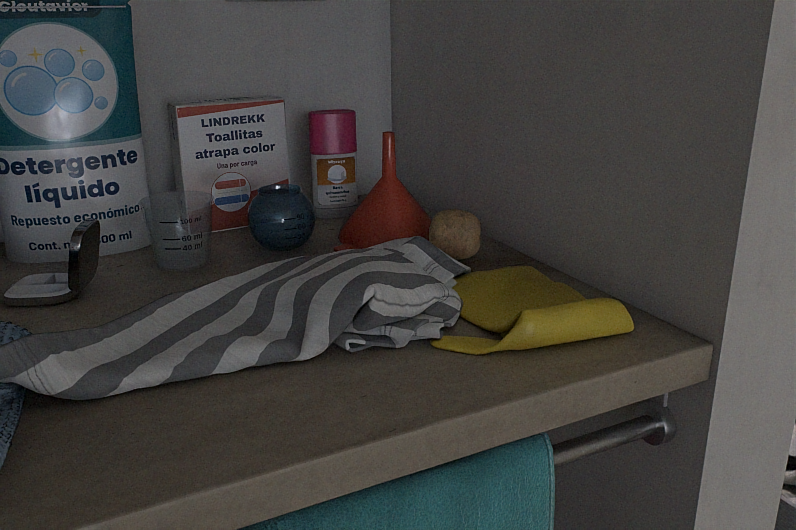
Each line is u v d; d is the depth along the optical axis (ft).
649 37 1.750
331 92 2.892
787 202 1.658
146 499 1.203
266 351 1.609
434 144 2.755
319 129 2.617
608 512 2.178
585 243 2.075
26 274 2.209
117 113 2.272
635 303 1.935
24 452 1.333
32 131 2.173
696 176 1.691
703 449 1.806
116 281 2.145
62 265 2.281
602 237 2.008
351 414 1.442
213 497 1.231
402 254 2.043
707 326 1.733
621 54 1.838
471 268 2.216
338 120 2.619
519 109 2.250
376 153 3.059
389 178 2.443
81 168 2.248
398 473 1.399
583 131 2.008
